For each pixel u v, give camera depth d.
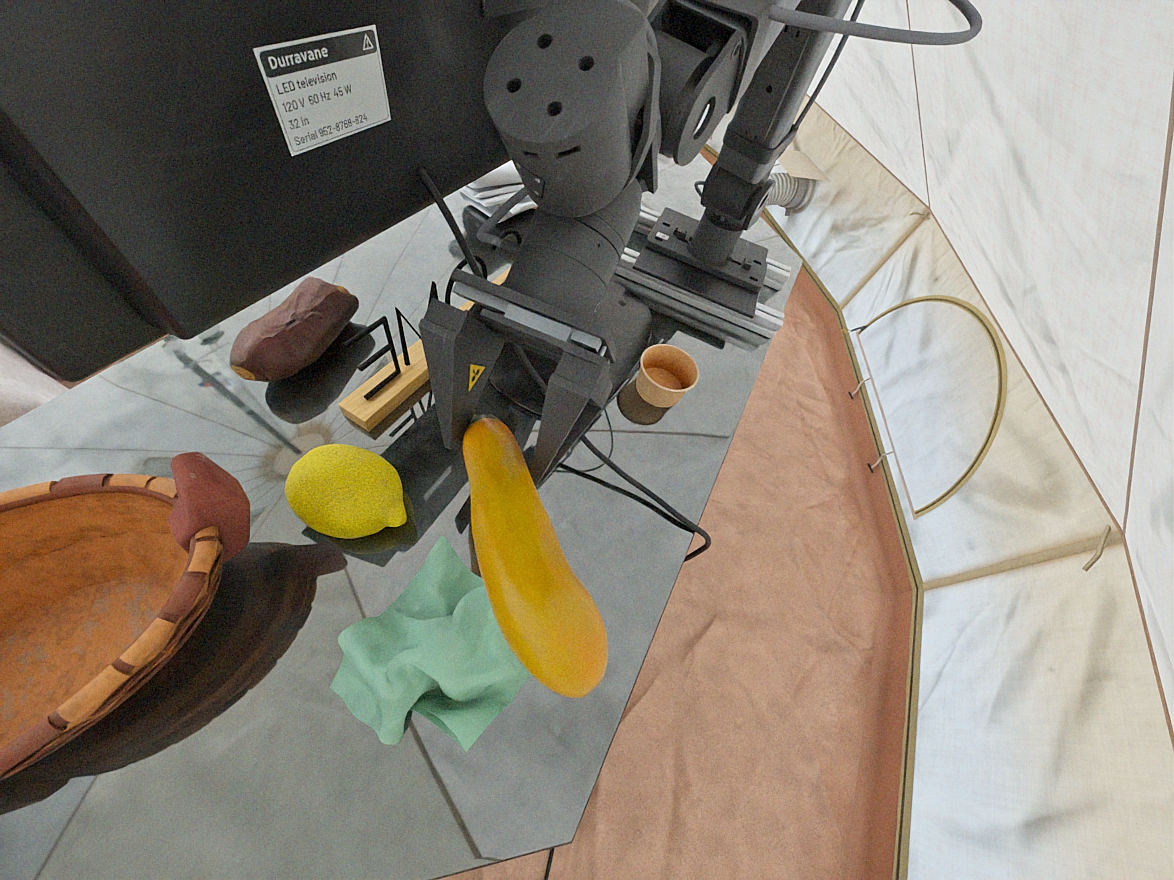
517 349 0.384
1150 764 0.617
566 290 0.249
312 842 0.275
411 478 0.417
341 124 0.237
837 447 1.555
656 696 1.010
